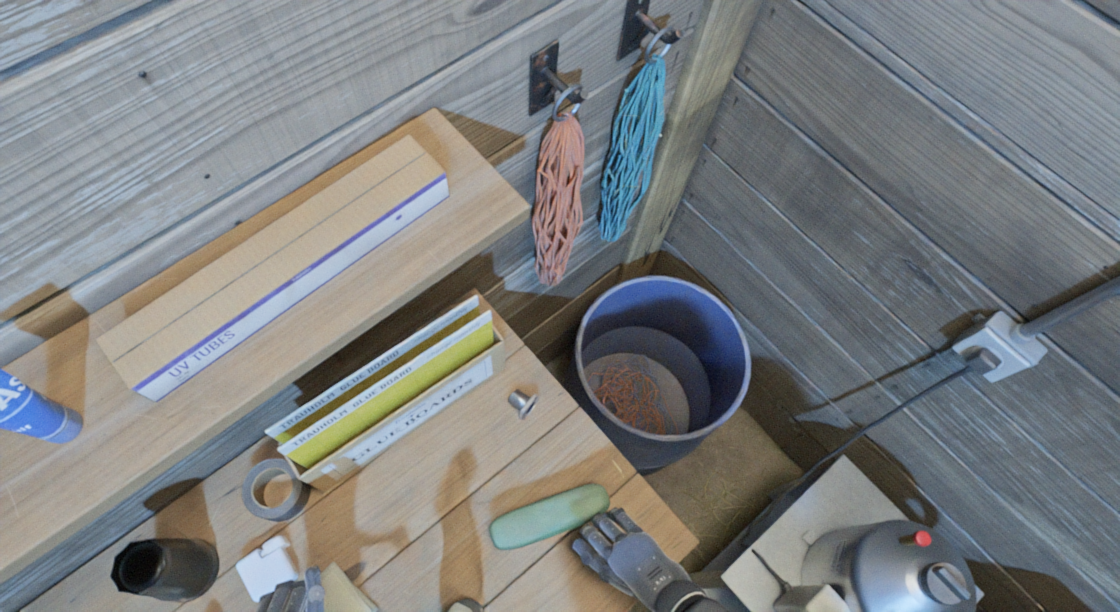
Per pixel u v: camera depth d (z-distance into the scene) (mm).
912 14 866
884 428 1470
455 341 897
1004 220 938
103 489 545
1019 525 1309
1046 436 1117
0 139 439
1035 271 948
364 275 631
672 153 1278
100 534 935
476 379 1047
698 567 1806
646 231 1563
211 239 641
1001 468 1251
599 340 1854
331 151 662
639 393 1984
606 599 970
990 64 827
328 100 608
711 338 1670
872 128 1020
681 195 1533
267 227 597
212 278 575
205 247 637
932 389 1161
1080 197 839
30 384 577
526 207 669
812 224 1257
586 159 1086
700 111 1208
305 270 586
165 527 986
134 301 612
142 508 961
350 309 617
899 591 1124
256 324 593
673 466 1913
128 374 538
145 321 557
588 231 1354
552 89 805
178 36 467
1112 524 1123
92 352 591
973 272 1033
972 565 1521
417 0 589
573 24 775
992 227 960
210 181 586
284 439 869
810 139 1139
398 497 1016
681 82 1096
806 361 1556
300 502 980
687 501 1875
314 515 1001
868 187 1104
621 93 991
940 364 1212
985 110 866
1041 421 1105
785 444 1898
